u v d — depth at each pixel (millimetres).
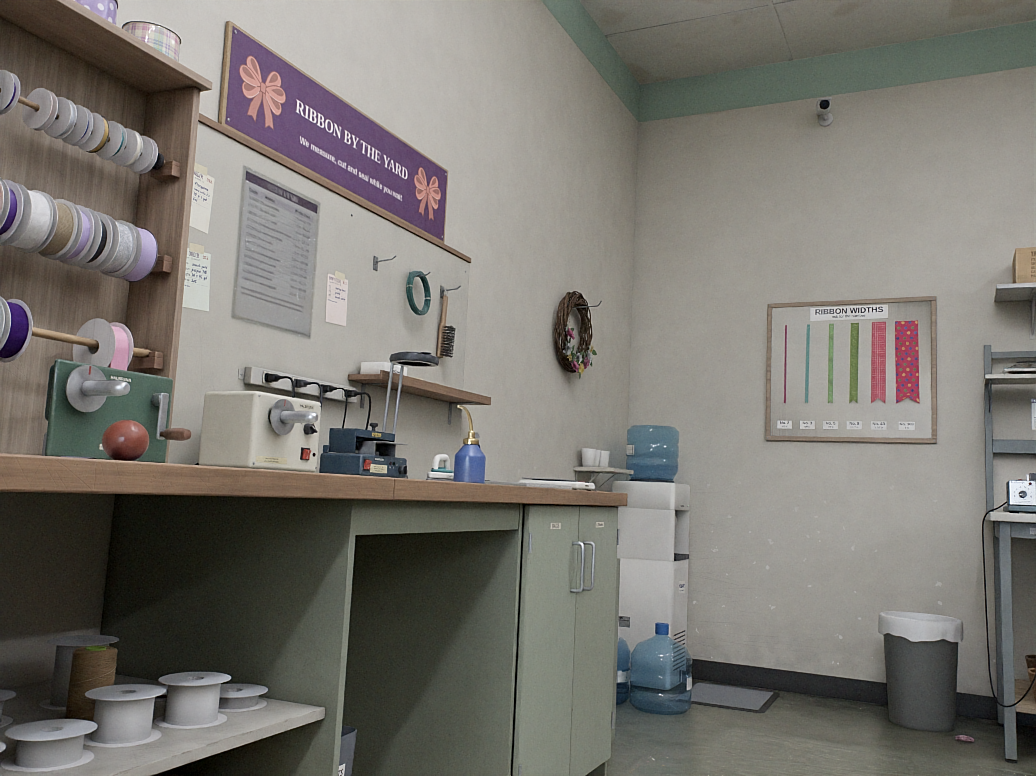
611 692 2874
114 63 1865
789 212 4756
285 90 2413
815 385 4583
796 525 4547
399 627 2425
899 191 4545
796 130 4795
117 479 1162
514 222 3699
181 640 1800
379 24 2840
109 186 1914
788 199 4767
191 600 1803
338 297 2608
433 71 3131
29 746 1254
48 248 1668
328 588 1674
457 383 3230
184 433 1674
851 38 4617
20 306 1611
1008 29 4436
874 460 4435
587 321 4286
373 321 2765
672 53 4835
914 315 4434
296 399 2097
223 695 1600
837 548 4455
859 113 4673
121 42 1775
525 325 3787
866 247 4575
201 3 2173
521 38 3774
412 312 2965
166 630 1819
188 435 1679
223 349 2199
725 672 4598
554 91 4082
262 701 1667
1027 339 4233
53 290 1794
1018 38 4412
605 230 4671
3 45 1712
